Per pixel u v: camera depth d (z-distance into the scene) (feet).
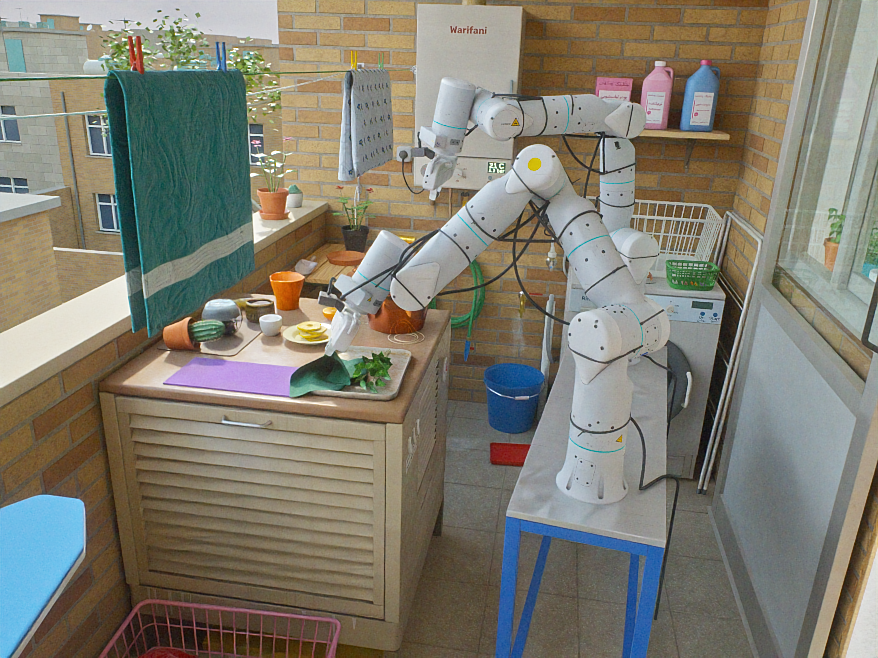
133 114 3.640
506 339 11.840
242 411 5.794
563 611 7.688
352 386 5.980
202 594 6.525
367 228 11.221
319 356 6.571
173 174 4.042
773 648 6.774
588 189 10.815
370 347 6.670
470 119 6.759
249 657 6.463
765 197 9.016
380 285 5.724
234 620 6.404
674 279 9.274
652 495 5.279
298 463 5.923
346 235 11.002
